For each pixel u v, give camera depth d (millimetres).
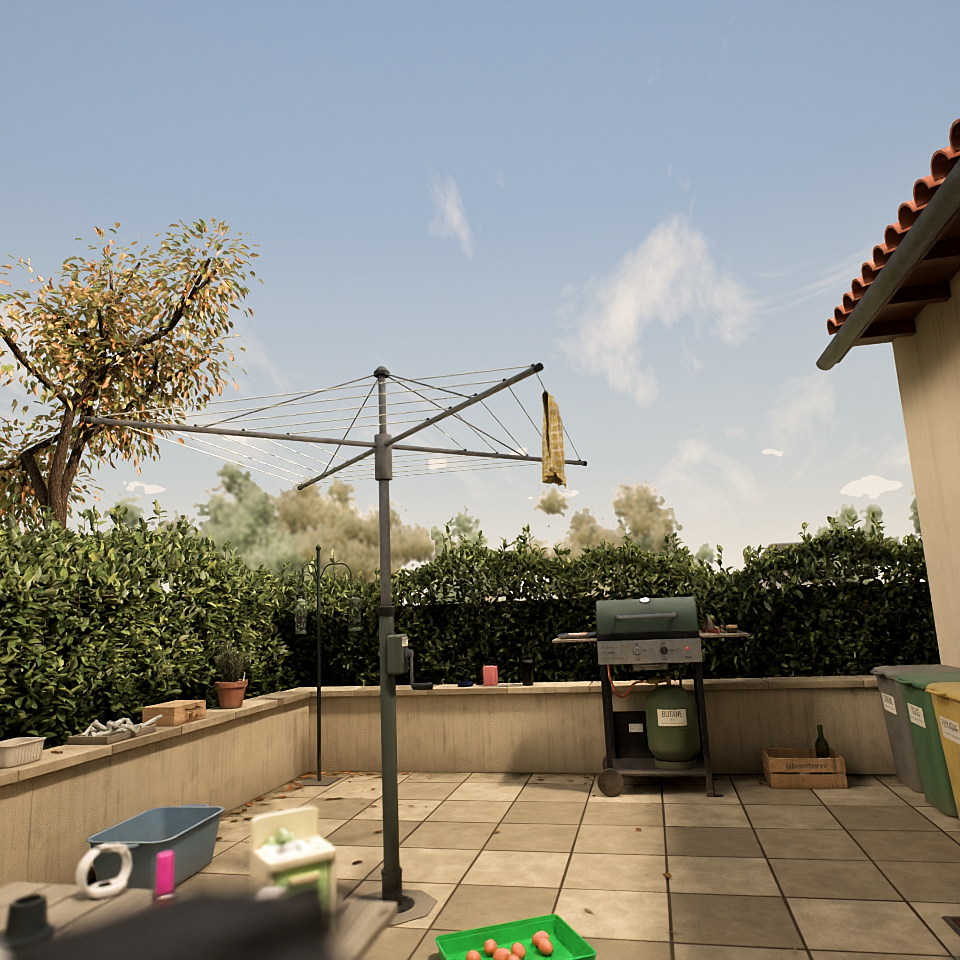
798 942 2255
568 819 3653
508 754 4748
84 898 977
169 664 4244
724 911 2504
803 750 4318
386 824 2696
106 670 3926
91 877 3060
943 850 2976
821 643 4809
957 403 3995
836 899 2561
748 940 2284
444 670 5370
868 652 4765
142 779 3414
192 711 3833
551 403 2395
